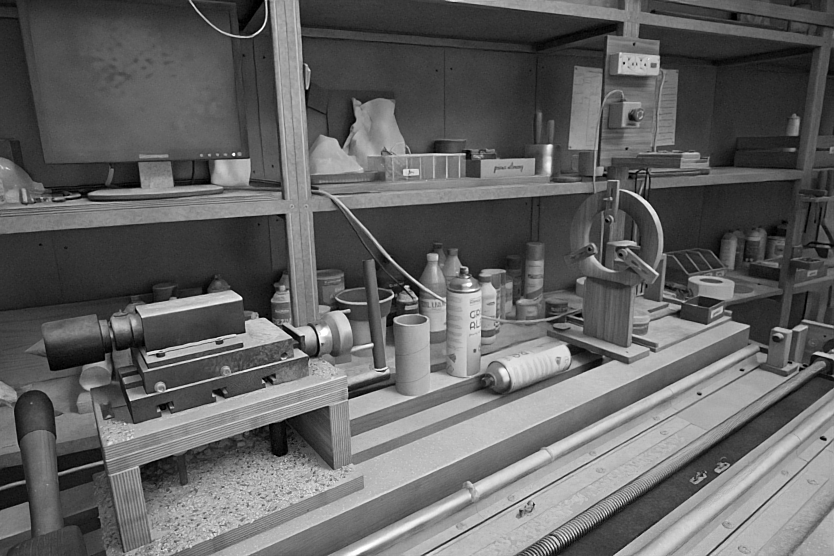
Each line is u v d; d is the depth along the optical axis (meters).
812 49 1.889
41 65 0.997
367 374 0.837
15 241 1.295
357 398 1.000
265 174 1.520
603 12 1.402
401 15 1.375
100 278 1.394
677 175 1.681
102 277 1.395
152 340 0.620
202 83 1.122
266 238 1.560
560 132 1.939
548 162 1.611
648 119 1.537
